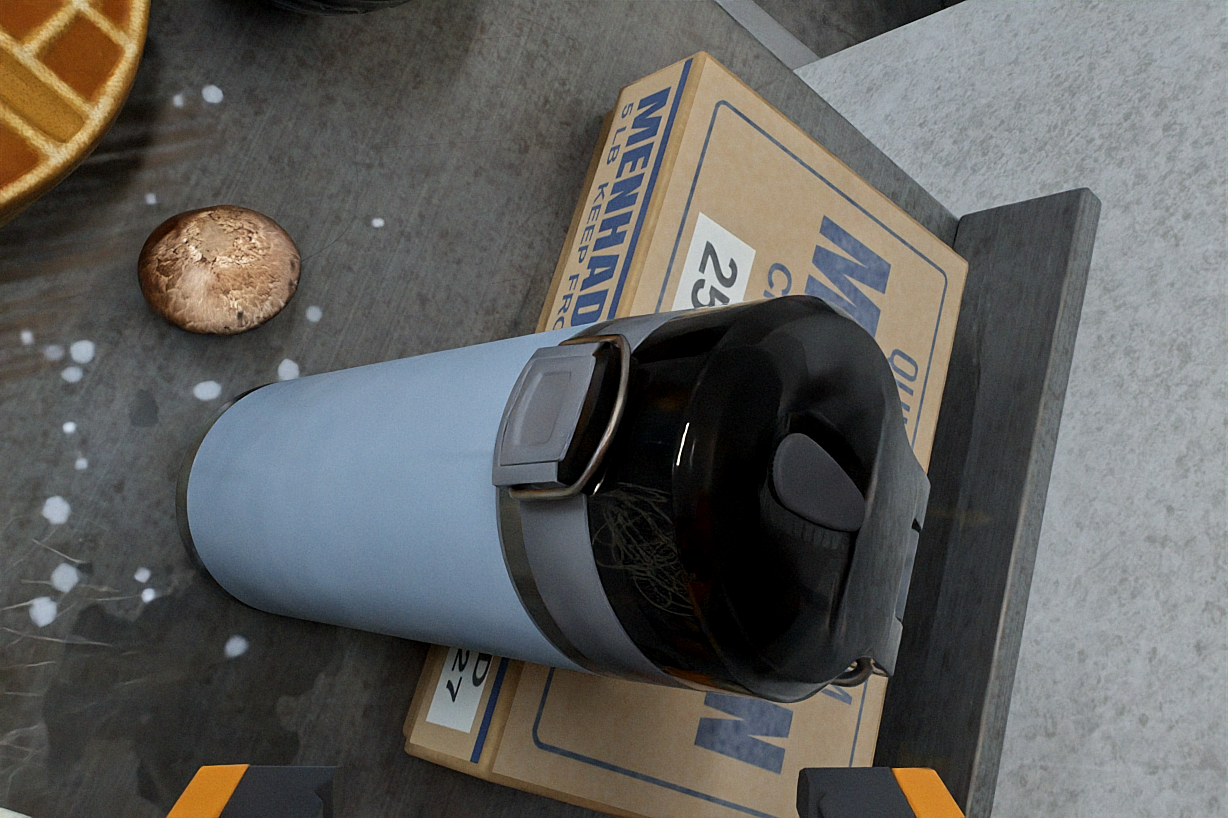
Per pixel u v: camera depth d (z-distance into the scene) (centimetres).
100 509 37.7
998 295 63.7
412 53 46.5
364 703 42.7
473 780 45.3
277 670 40.9
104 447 38.0
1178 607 50.6
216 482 35.4
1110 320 59.8
